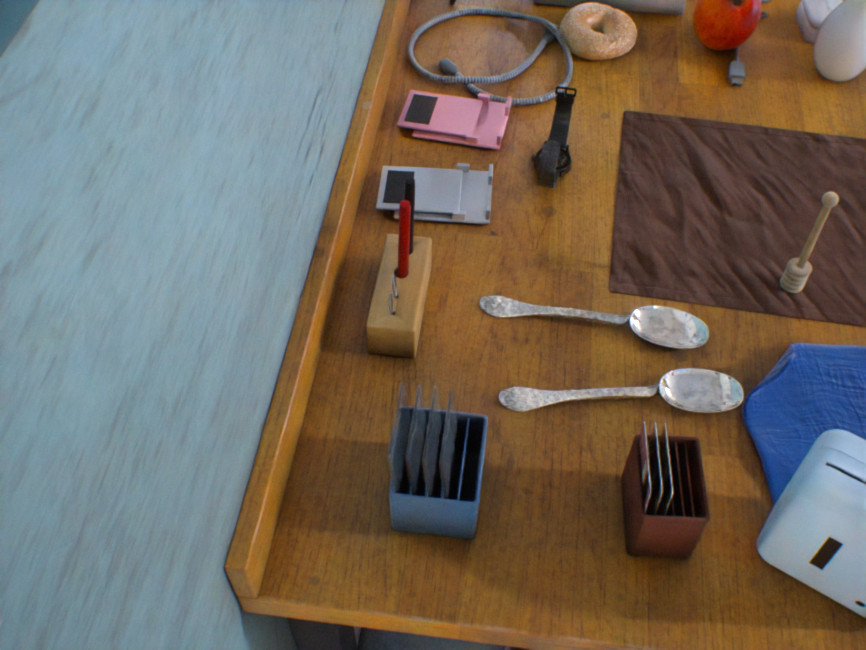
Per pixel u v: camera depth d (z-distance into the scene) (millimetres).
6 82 299
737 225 873
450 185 889
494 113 962
